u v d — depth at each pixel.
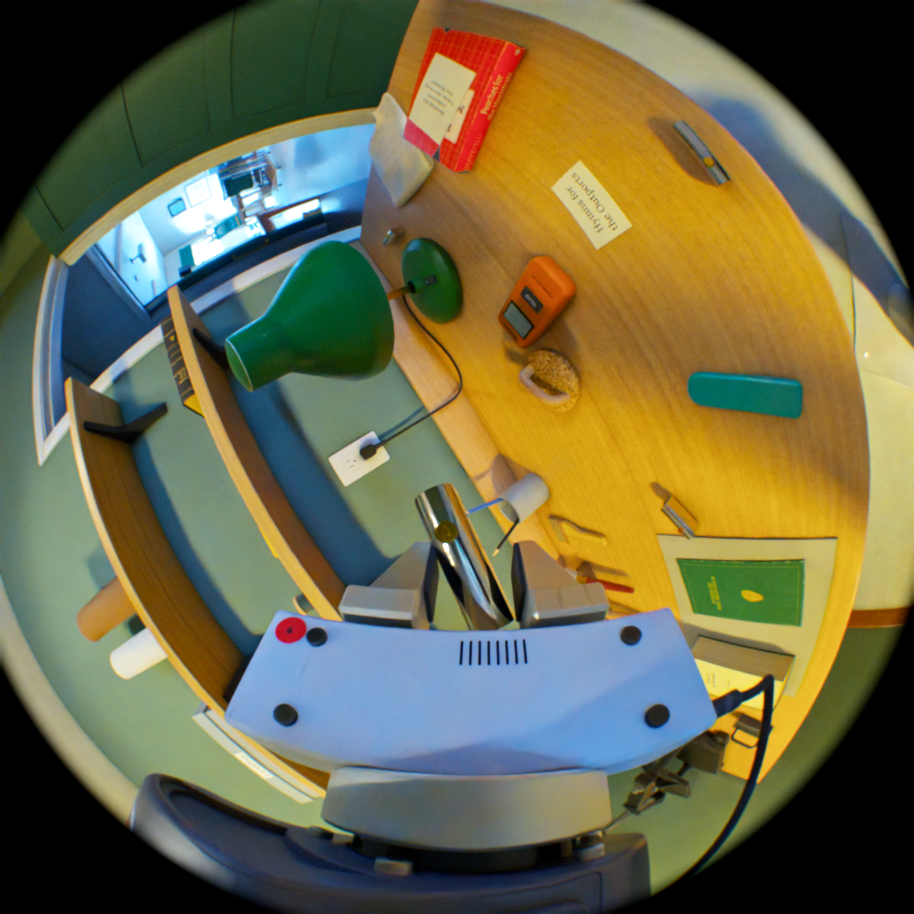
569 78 0.122
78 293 0.762
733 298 0.169
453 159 0.285
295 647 0.067
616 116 0.132
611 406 0.379
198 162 0.623
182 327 0.386
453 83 0.182
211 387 0.420
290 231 1.941
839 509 0.119
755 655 0.245
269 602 0.555
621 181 0.186
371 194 0.518
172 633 0.338
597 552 0.581
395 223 0.526
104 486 0.340
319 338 0.225
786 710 0.156
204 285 1.758
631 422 0.362
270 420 0.611
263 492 0.442
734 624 0.296
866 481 0.081
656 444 0.341
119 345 1.459
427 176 0.367
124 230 2.113
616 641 0.063
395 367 0.707
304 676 0.059
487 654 0.066
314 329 0.220
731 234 0.134
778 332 0.143
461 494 0.711
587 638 0.066
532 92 0.162
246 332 0.202
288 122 0.730
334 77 0.563
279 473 0.604
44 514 0.329
